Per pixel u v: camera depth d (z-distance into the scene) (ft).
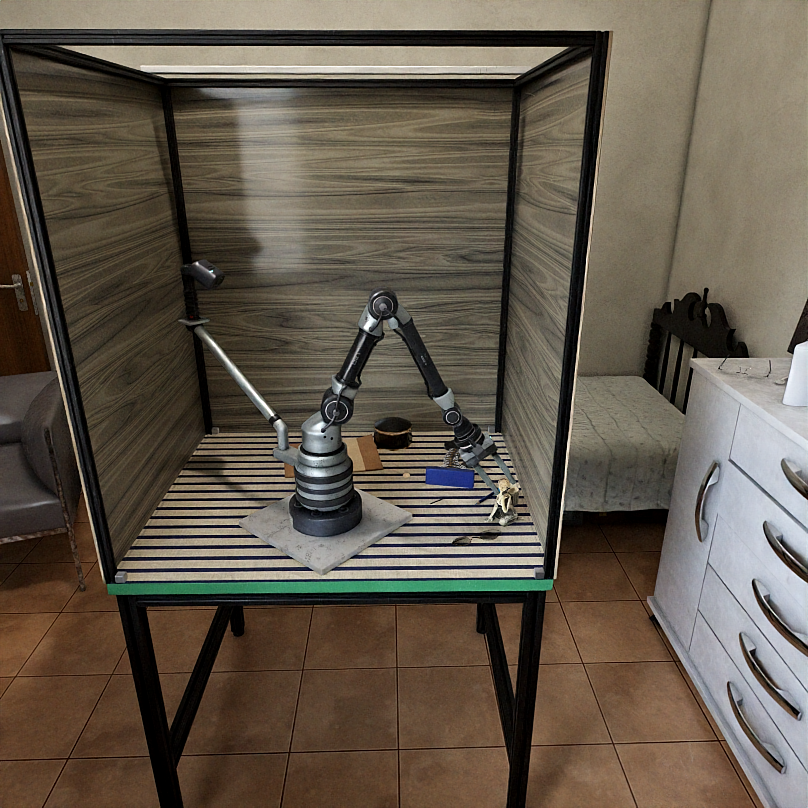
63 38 3.222
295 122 5.710
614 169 10.300
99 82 4.404
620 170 10.309
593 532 9.713
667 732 6.396
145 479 5.159
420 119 5.717
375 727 6.450
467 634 7.681
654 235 10.712
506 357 6.429
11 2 9.189
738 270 8.800
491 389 6.693
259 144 5.773
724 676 6.238
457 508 5.387
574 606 8.149
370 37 3.252
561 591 8.424
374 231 6.074
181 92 5.606
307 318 6.378
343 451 4.860
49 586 8.517
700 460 6.673
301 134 5.747
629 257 10.836
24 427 8.189
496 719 6.541
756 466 5.651
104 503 4.442
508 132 5.769
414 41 3.249
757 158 8.317
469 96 5.654
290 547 4.764
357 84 5.547
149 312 5.261
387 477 5.892
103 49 9.445
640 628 7.777
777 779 5.393
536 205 4.987
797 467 5.055
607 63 3.301
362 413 6.771
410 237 6.100
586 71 3.643
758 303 8.332
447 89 5.630
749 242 8.524
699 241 9.895
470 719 6.540
